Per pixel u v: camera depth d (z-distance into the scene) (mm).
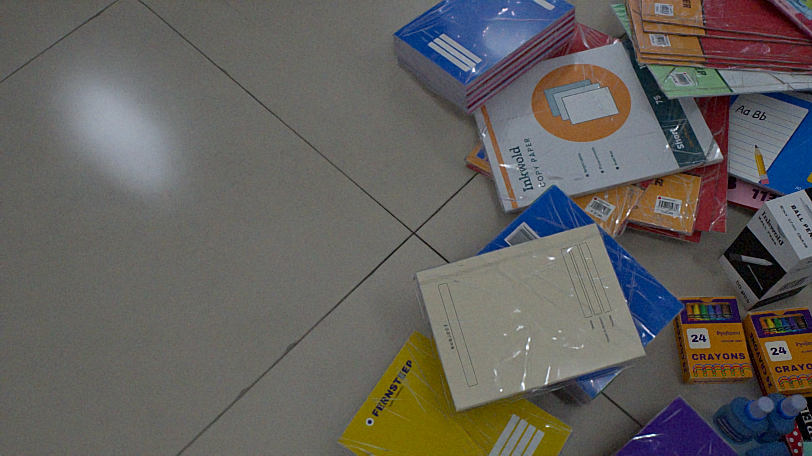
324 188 1018
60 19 1161
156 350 924
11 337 935
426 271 820
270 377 906
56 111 1085
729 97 1032
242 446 871
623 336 791
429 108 1072
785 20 1055
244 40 1134
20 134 1069
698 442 803
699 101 1020
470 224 990
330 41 1129
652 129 996
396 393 838
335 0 1164
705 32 1037
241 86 1098
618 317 797
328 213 1002
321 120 1067
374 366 909
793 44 1026
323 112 1073
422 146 1044
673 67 998
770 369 853
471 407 773
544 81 1054
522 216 895
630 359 784
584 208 966
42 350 927
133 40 1139
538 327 797
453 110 1069
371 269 965
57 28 1153
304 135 1057
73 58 1127
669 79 978
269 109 1078
